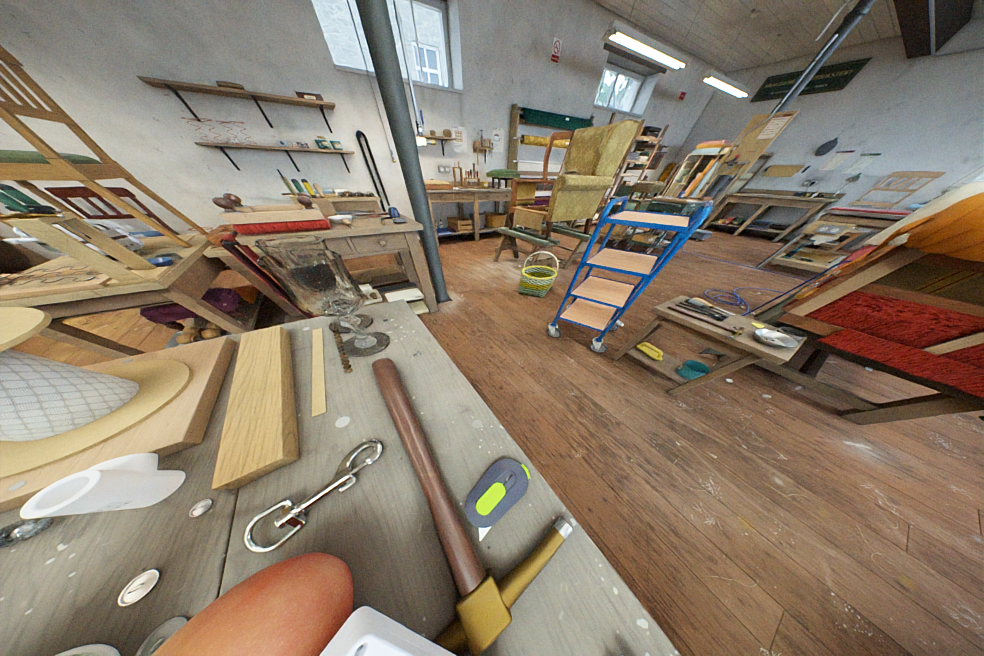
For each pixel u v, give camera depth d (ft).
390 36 2.505
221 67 5.620
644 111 12.367
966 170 9.441
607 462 2.878
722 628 1.840
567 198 6.034
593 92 10.329
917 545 2.298
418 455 0.584
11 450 0.552
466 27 7.041
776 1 7.716
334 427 0.685
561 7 7.722
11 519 0.492
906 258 2.216
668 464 2.879
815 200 11.567
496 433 0.683
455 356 4.435
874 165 10.905
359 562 0.453
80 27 4.584
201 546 0.466
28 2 4.234
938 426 3.439
